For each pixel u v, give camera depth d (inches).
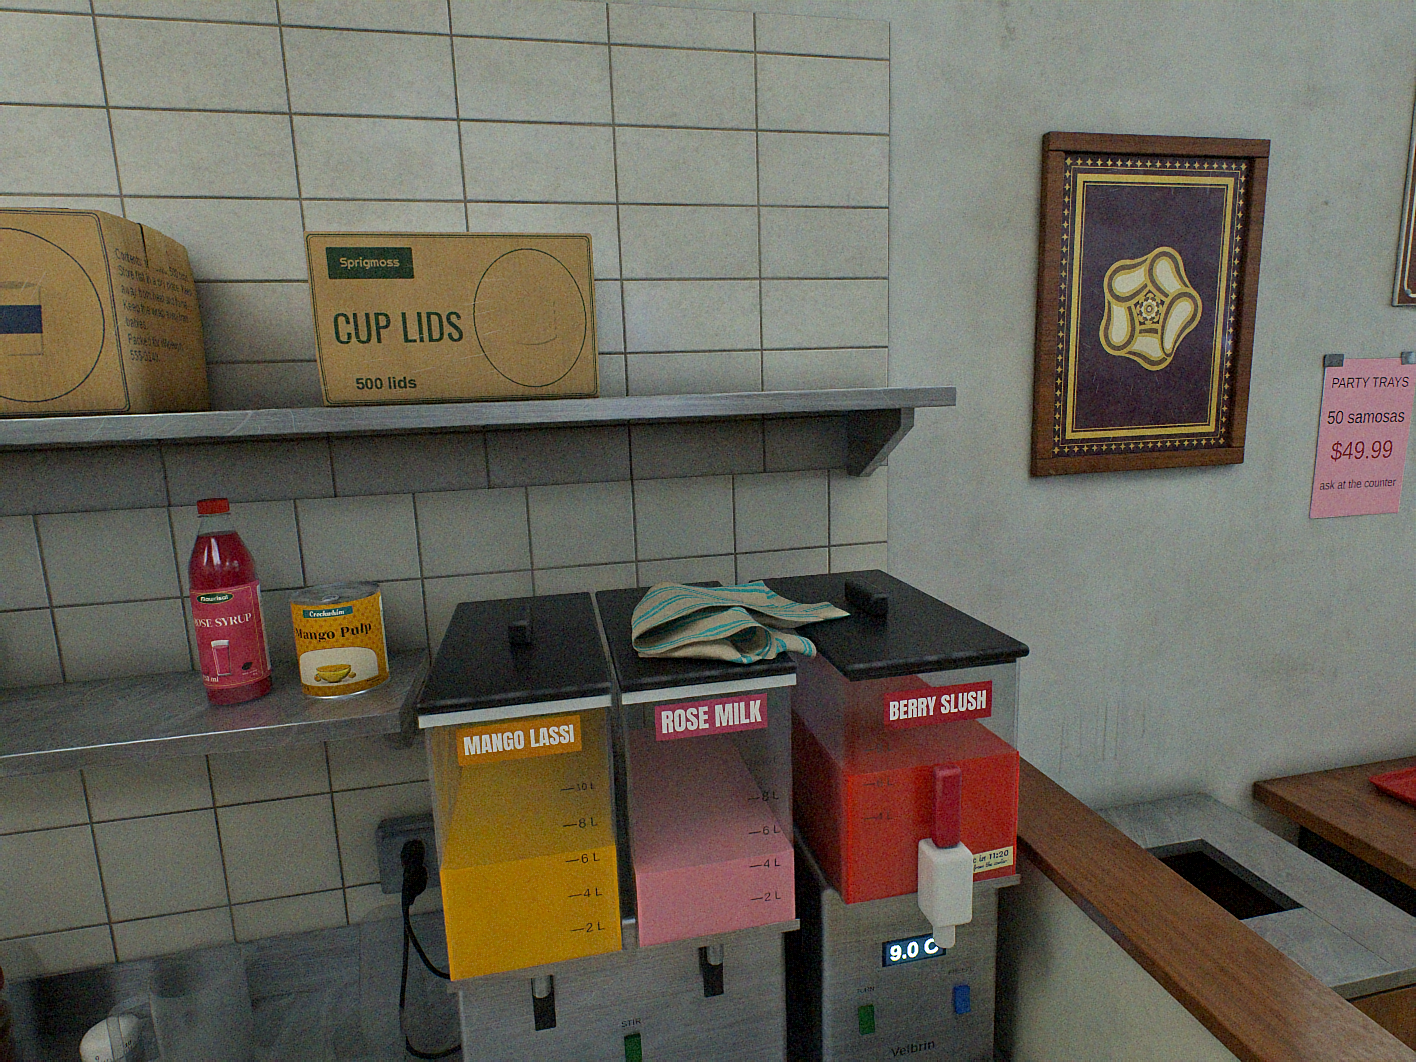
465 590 42.75
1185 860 56.45
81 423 29.70
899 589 40.39
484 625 35.44
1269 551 54.33
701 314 43.24
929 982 35.16
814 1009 35.58
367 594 36.05
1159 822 52.81
